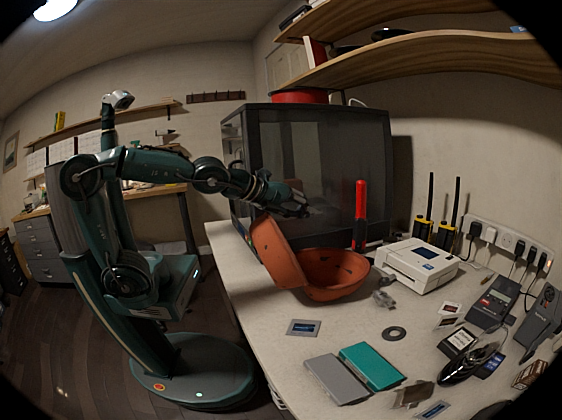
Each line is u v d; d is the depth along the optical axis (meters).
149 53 1.635
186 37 1.528
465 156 0.509
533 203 0.283
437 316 0.350
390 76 0.634
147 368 0.614
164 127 1.972
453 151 0.548
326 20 0.581
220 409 0.564
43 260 1.375
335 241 0.702
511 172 0.355
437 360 0.225
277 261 0.415
